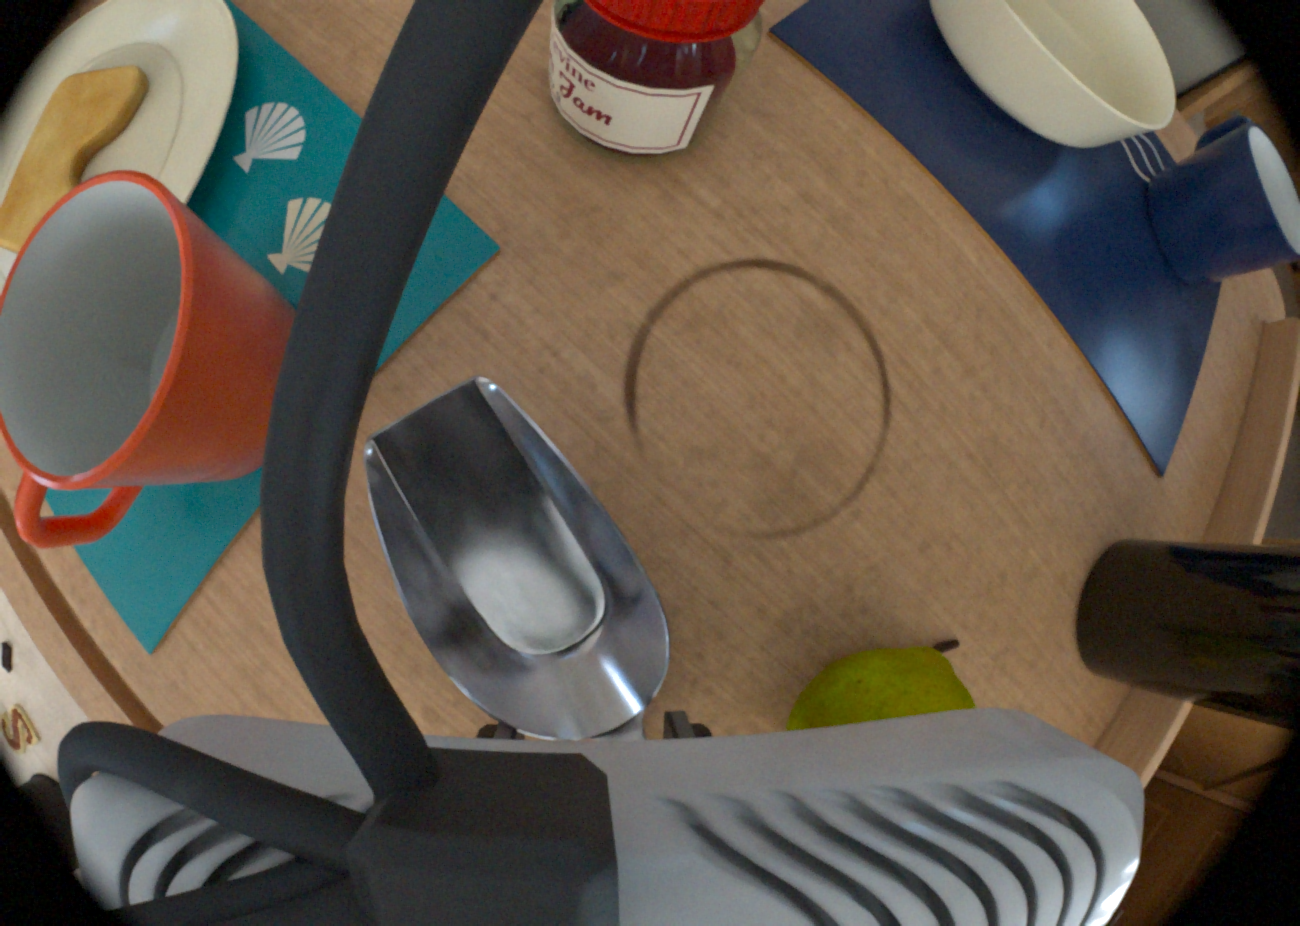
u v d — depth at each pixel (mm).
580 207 223
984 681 236
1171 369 263
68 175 169
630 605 198
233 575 195
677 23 147
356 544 204
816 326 233
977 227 248
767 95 238
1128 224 265
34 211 164
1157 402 258
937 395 240
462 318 214
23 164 163
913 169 247
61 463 113
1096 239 258
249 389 150
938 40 252
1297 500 1330
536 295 219
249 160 200
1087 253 256
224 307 128
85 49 177
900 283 241
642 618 195
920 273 243
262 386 158
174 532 188
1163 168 278
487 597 193
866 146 244
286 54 204
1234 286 291
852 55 242
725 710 219
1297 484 1334
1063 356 253
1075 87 184
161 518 187
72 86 168
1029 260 248
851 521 230
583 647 210
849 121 243
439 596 176
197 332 115
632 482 219
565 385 218
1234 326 287
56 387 127
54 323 125
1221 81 510
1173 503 263
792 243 234
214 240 130
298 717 195
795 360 231
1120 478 255
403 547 167
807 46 239
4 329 102
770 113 238
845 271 237
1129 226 265
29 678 764
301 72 205
